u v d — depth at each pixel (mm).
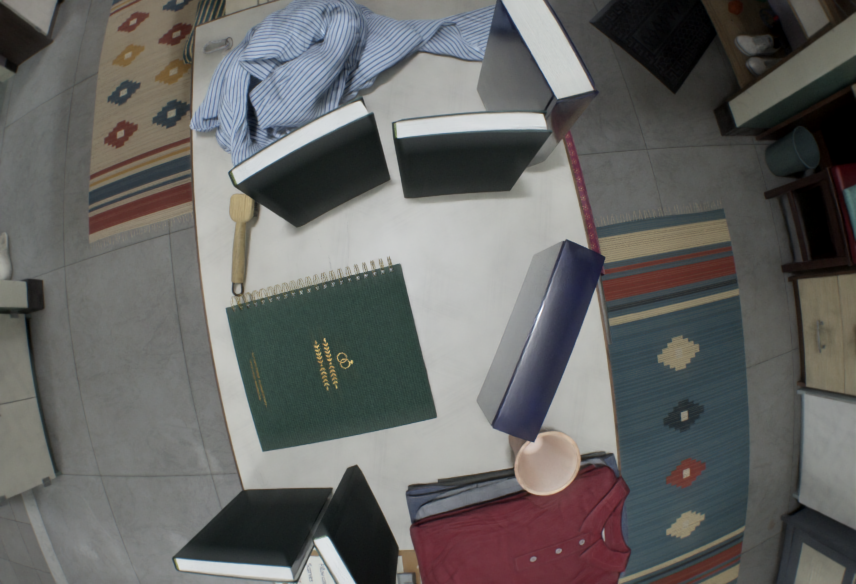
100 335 1386
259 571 403
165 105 1415
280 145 419
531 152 481
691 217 1399
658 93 1418
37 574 1339
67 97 1425
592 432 643
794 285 1382
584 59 1422
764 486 1361
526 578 558
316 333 628
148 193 1402
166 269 1395
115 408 1376
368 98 662
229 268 652
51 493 1360
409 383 627
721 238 1394
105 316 1389
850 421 1031
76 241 1400
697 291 1387
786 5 1221
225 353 648
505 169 544
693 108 1417
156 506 1362
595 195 1403
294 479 640
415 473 641
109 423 1374
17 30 1204
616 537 566
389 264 651
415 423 644
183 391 1380
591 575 561
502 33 461
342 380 626
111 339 1386
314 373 627
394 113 661
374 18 624
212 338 649
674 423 1370
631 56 1424
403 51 630
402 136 419
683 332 1382
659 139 1411
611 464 602
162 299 1391
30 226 1404
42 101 1427
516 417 487
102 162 1408
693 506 1357
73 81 1428
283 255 653
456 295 651
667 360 1378
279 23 531
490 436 643
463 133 417
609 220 1400
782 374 1379
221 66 599
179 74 1419
